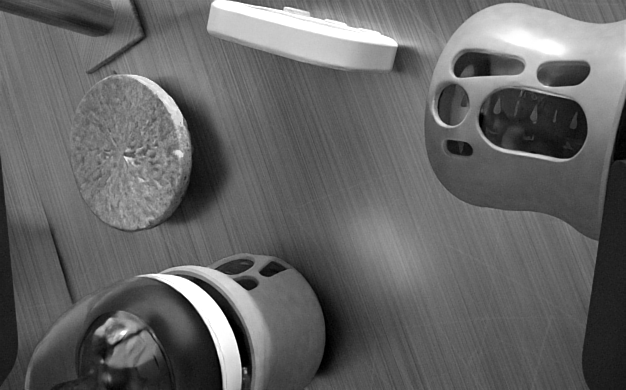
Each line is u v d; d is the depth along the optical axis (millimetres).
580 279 288
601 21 277
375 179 330
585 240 286
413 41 316
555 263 292
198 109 378
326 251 345
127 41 394
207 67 373
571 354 292
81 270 431
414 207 321
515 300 301
